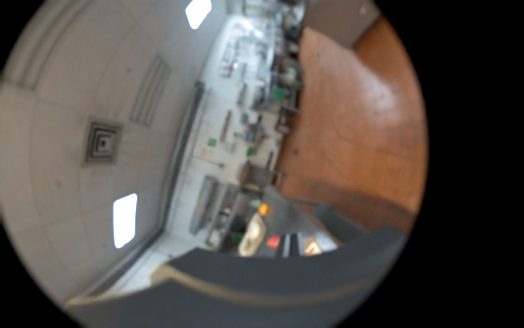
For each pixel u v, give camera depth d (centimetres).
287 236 6.8
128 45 96.8
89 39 49.7
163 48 155.1
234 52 318.0
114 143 135.3
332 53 100.6
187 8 143.0
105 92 99.1
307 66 198.7
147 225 270.9
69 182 74.1
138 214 223.7
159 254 230.2
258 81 304.7
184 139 331.3
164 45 153.4
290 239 6.4
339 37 50.0
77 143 81.5
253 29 309.5
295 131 240.4
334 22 37.7
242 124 308.7
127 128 152.5
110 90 104.7
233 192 303.8
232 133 312.0
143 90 158.0
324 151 129.5
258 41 294.9
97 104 94.6
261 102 267.9
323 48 122.8
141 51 120.0
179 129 326.6
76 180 83.7
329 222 63.7
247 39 312.3
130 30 85.7
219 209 307.7
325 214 73.3
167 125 261.6
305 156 179.1
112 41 74.8
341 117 99.6
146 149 211.5
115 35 73.3
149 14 91.7
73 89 60.7
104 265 108.4
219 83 321.8
